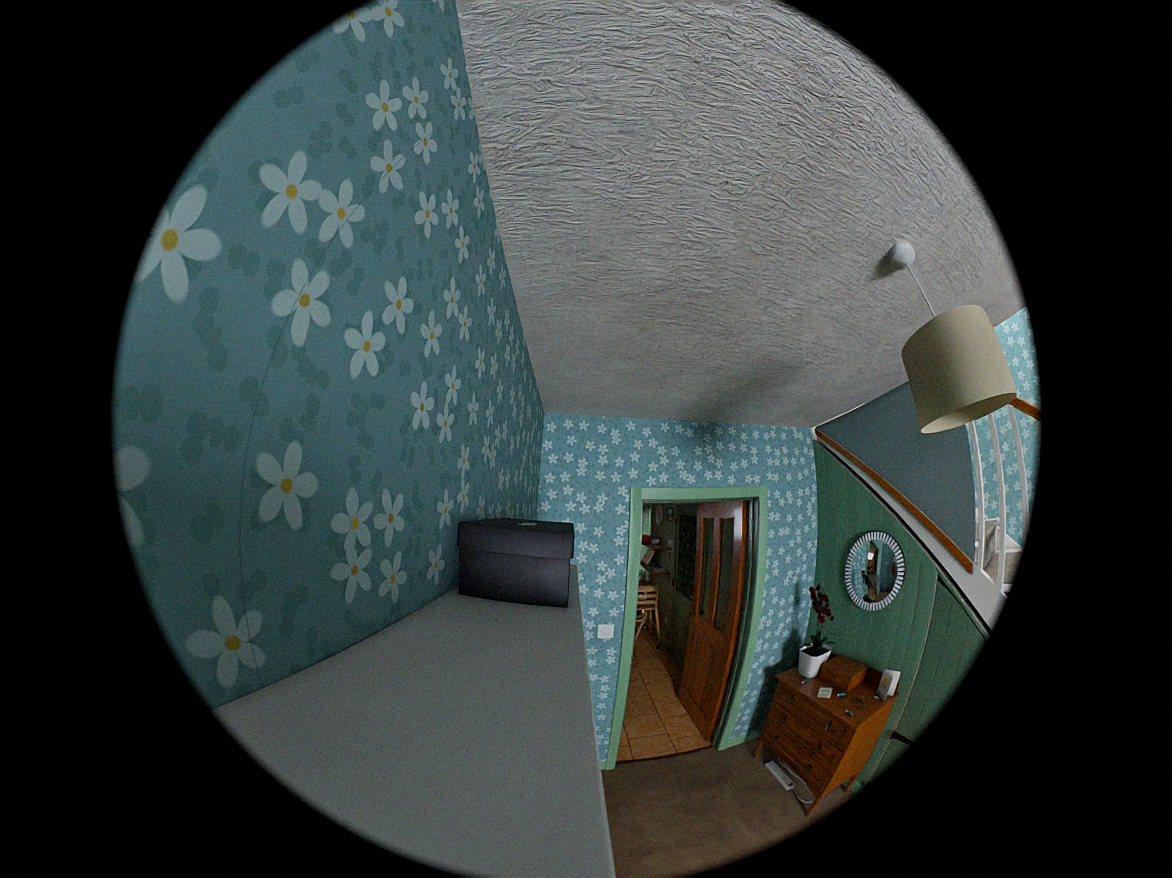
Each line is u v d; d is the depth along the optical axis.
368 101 0.086
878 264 0.368
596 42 0.145
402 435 0.270
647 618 3.737
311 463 0.142
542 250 0.569
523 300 0.741
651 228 0.491
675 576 3.191
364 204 0.146
